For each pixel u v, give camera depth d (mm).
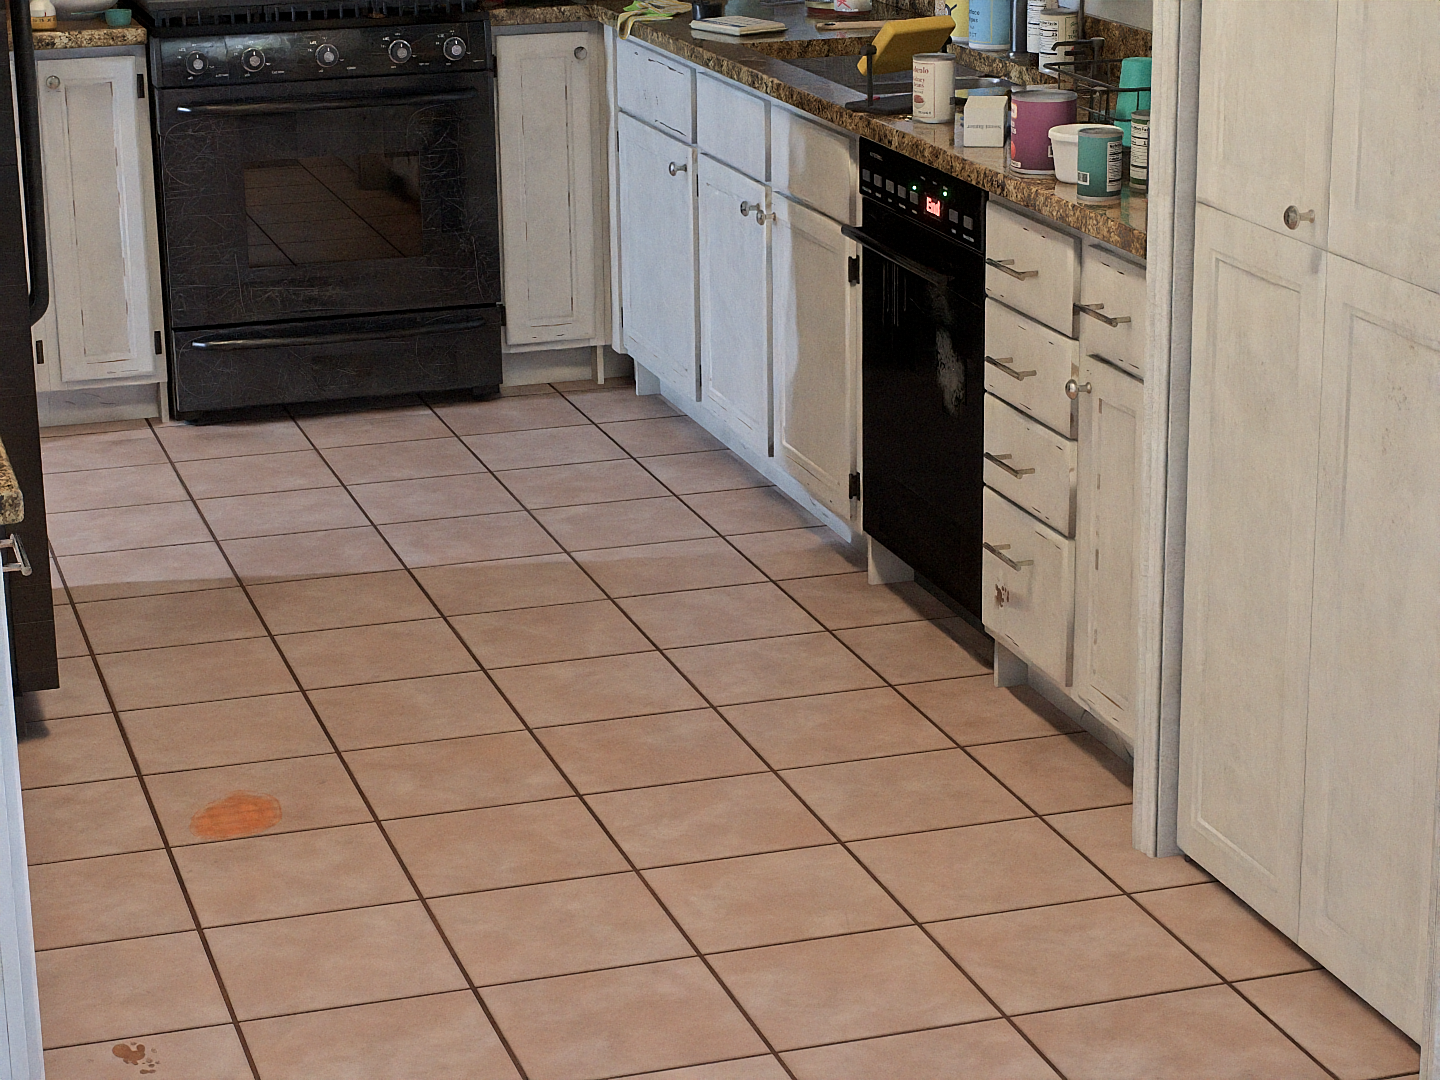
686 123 6631
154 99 6905
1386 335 3858
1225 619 4372
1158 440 4429
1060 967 4237
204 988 4208
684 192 6696
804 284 6013
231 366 7066
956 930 4360
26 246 6941
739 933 4360
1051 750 5041
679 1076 3936
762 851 4648
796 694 5318
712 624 5692
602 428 7074
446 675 5438
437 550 6166
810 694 5320
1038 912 4416
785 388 6191
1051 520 4937
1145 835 4613
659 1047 4017
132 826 4777
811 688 5347
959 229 5217
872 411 5738
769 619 5716
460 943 4339
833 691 5332
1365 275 3878
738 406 6504
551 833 4727
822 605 5793
